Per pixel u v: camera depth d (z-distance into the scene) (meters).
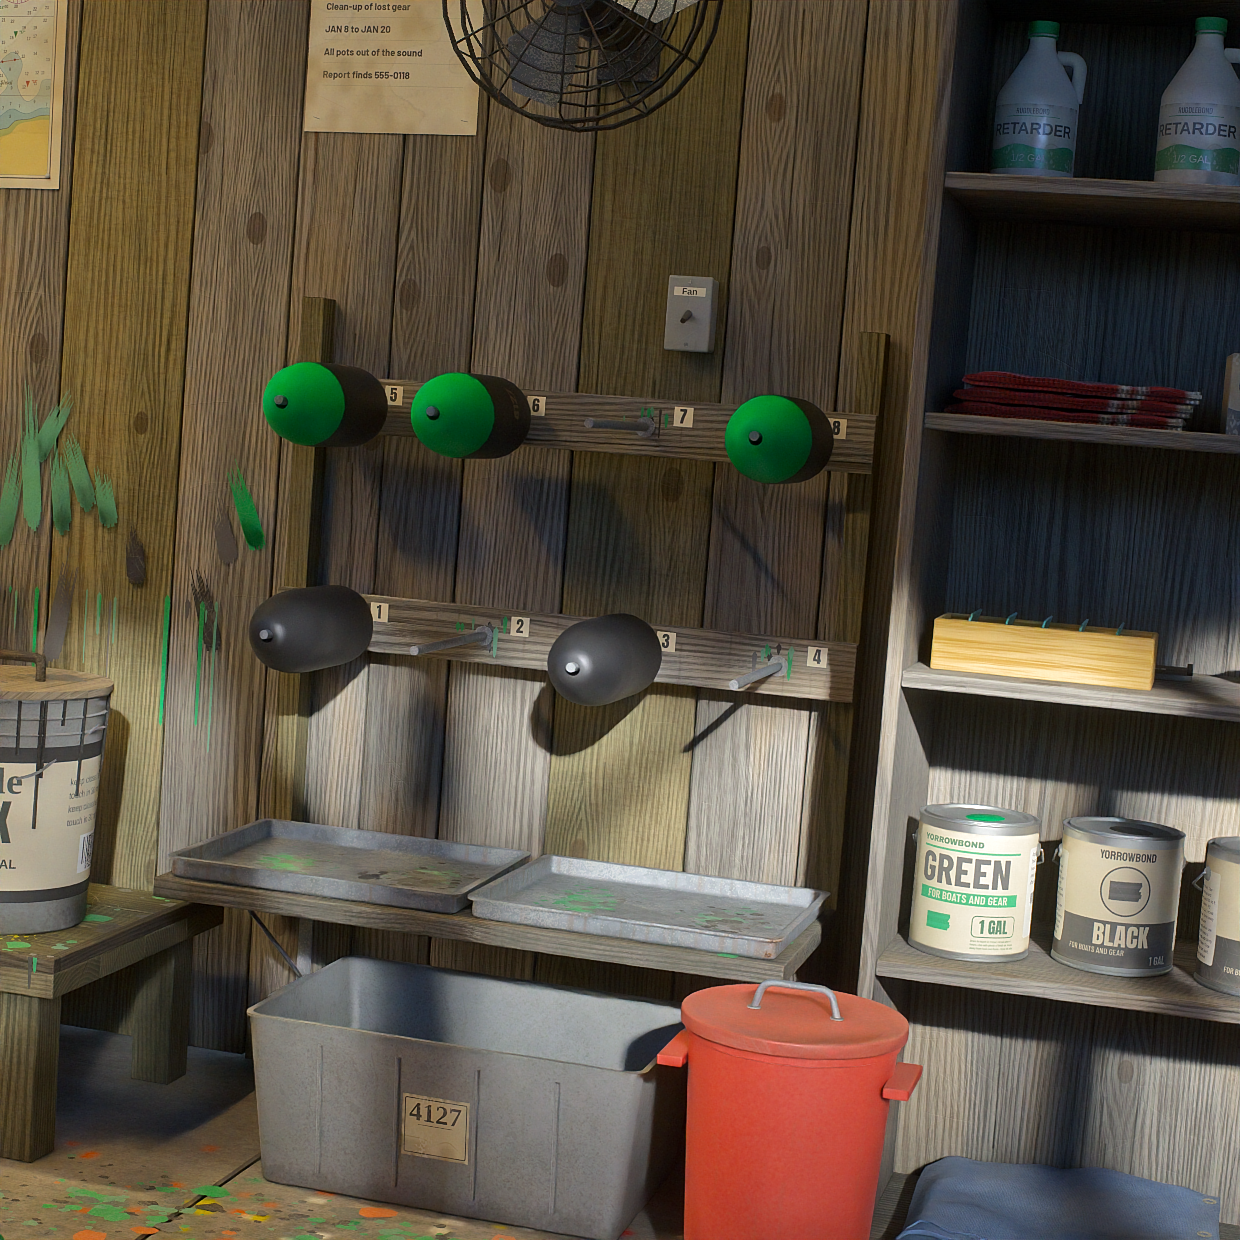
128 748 3.811
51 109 3.769
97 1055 3.821
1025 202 3.041
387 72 3.601
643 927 3.121
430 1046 3.155
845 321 3.431
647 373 3.521
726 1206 2.796
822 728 3.483
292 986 3.391
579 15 3.252
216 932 3.788
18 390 3.822
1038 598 3.347
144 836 3.814
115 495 3.786
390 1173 3.207
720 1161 2.797
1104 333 3.295
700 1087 2.822
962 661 3.052
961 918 3.066
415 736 3.666
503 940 3.157
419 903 3.213
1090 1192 3.251
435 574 3.638
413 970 3.580
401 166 3.610
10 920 3.398
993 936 3.066
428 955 3.690
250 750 3.748
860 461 3.366
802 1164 2.761
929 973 3.021
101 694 3.449
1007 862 3.061
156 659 3.785
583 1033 3.503
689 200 3.485
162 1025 3.682
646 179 3.501
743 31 3.444
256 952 3.770
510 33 3.545
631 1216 3.201
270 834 3.650
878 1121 2.816
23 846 3.387
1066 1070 3.381
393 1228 3.124
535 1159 3.139
